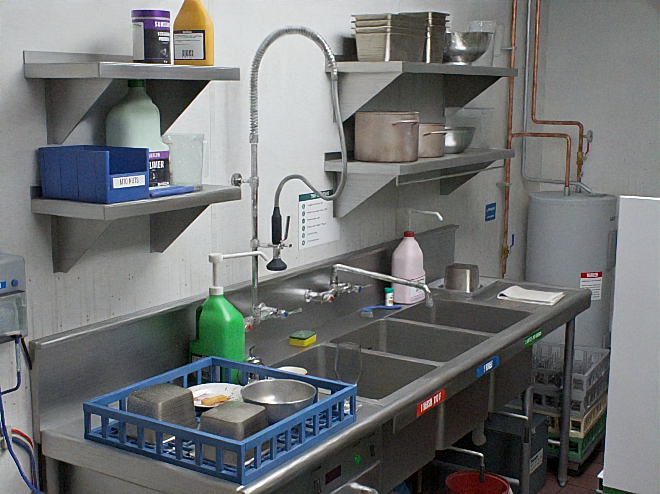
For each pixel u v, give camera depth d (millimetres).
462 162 3680
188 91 2528
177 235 2624
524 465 3729
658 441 2219
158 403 2253
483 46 3813
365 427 2411
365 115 3342
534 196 4908
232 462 2126
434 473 4350
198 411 2477
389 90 3771
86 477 2354
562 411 4151
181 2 2675
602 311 4894
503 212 4961
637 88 5048
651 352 2199
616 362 2249
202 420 2161
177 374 2559
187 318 2789
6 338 2141
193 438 2100
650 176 5076
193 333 2820
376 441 2543
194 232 2823
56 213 2239
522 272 5303
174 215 2619
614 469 2290
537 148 5315
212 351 2709
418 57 3448
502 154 4029
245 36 2941
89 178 2184
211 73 2422
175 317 2742
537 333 3507
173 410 2285
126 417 2210
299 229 3305
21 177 2254
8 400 2286
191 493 2081
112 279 2548
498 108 4765
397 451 2735
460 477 3772
